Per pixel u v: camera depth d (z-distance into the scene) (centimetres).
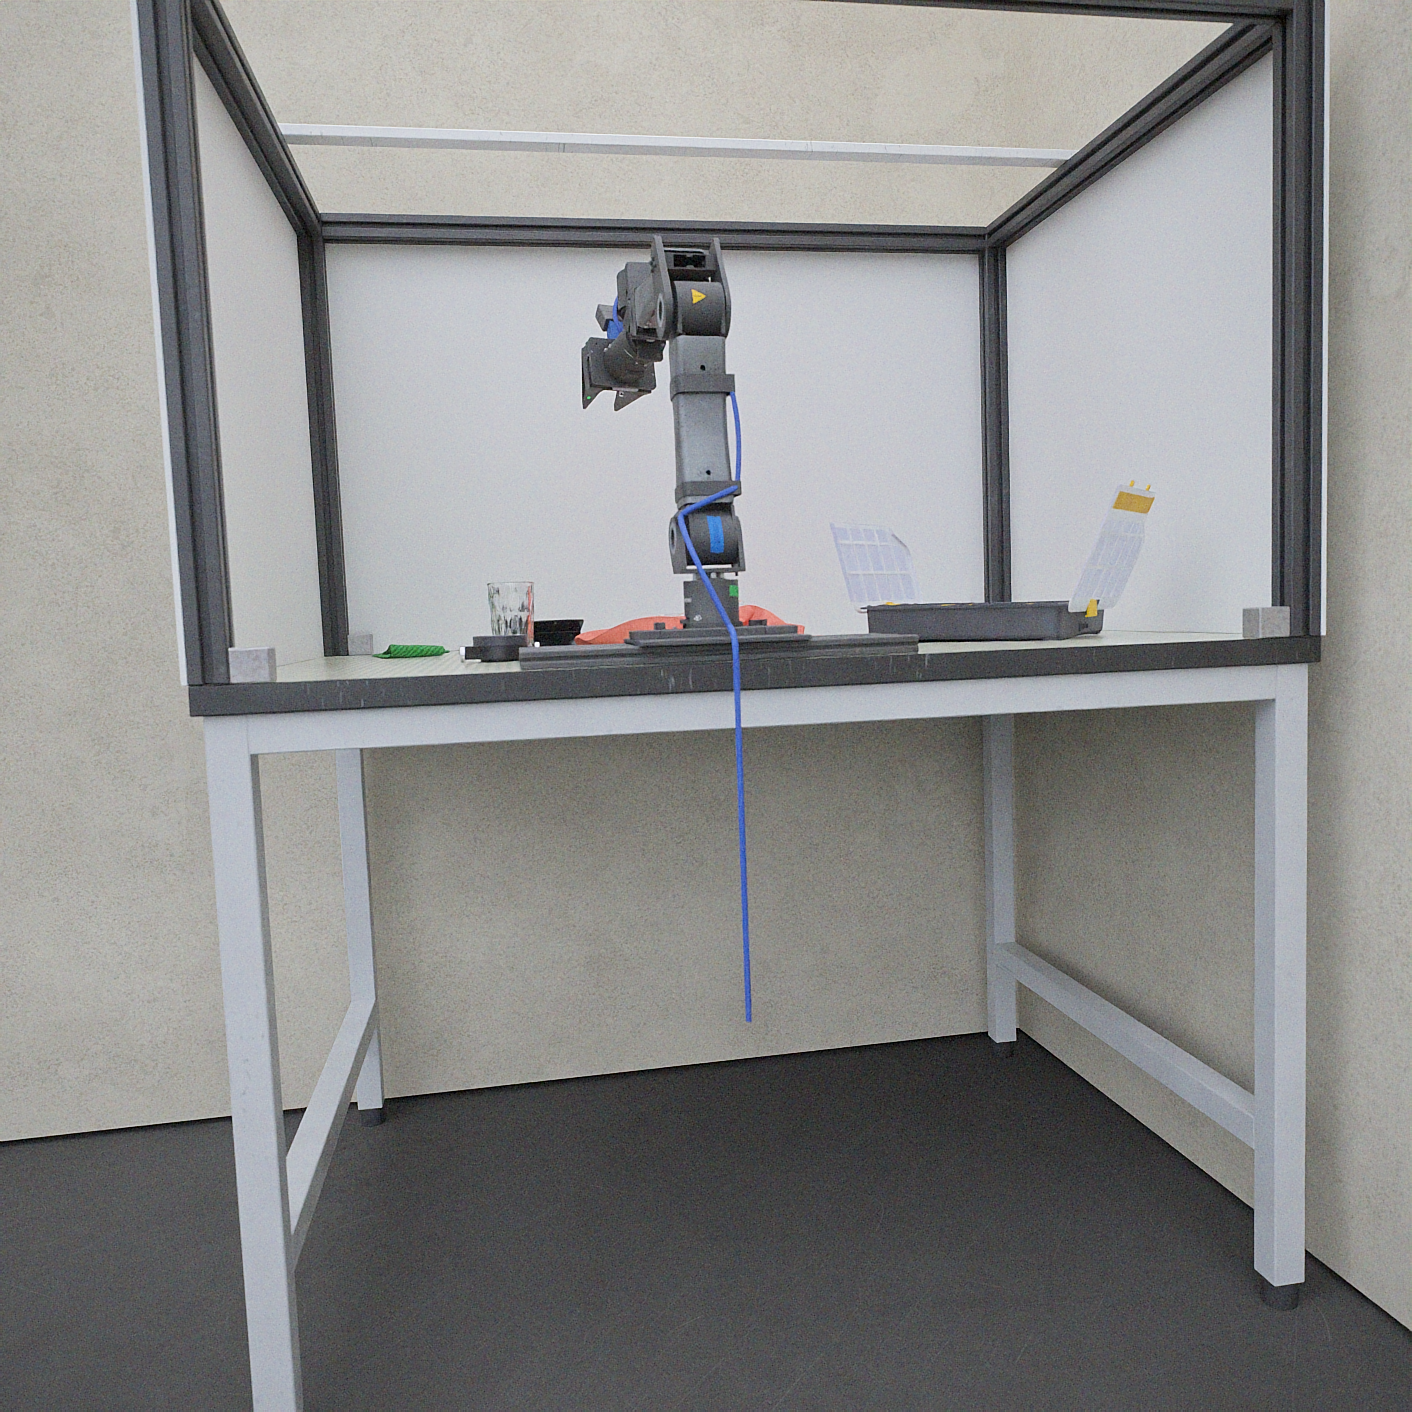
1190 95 155.3
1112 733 201.0
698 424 135.2
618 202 215.8
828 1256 163.3
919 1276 157.6
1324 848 150.8
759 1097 217.1
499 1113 214.3
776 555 221.0
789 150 179.5
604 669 125.2
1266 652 138.7
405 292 205.8
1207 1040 178.3
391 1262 165.8
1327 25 134.0
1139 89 182.9
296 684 119.8
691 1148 197.6
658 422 215.2
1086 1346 141.6
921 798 236.0
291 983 214.9
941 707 133.2
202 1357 145.8
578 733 126.2
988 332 220.8
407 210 208.8
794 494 220.7
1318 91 134.5
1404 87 131.6
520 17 210.1
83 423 201.2
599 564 215.3
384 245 204.6
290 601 175.7
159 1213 182.2
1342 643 145.7
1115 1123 201.1
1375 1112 144.3
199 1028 212.3
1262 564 150.1
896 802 235.1
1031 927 235.7
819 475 221.3
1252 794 164.6
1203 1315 146.9
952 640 170.0
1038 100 215.1
